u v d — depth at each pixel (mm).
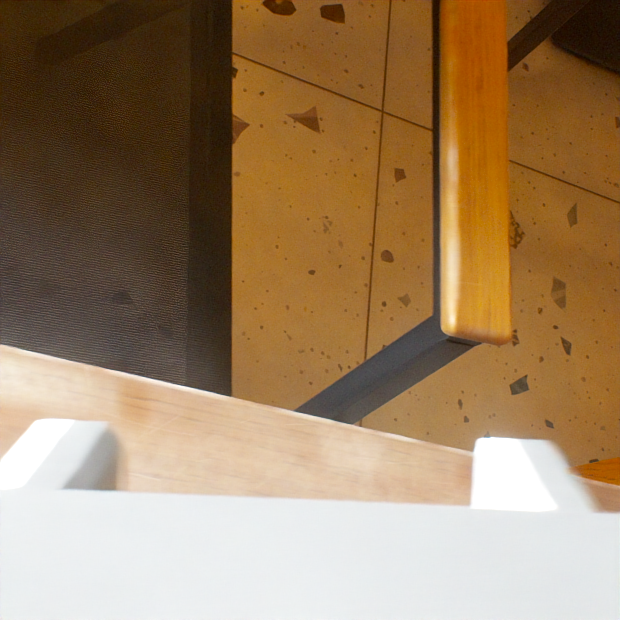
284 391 1452
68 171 874
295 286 1491
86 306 850
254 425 540
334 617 80
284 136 1531
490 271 753
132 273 873
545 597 83
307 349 1481
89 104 898
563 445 1648
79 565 85
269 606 81
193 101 939
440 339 754
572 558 88
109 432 157
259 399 1433
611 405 1706
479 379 1601
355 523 92
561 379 1671
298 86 1558
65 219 862
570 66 1810
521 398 1629
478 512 95
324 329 1499
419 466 579
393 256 1575
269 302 1468
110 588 82
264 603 81
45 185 862
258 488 534
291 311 1481
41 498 94
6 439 484
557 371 1671
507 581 85
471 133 769
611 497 634
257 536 90
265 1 1561
